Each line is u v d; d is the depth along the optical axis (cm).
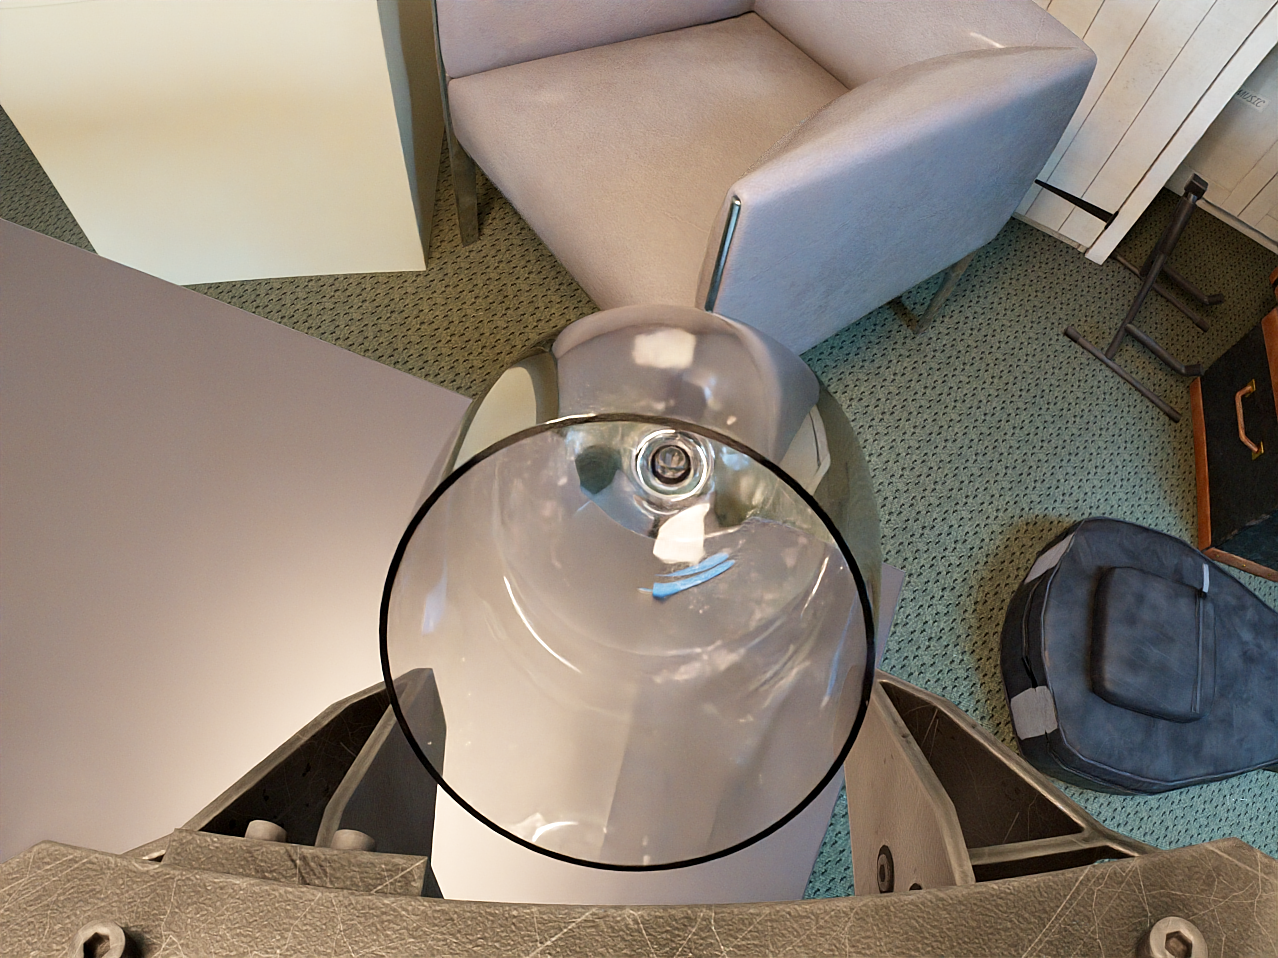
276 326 57.5
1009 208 120.1
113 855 5.3
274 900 5.1
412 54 127.3
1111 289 170.3
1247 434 135.0
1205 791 124.7
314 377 56.0
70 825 42.0
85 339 55.9
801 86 114.2
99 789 43.2
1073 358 160.3
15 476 50.8
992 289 165.4
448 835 44.9
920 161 85.8
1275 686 117.4
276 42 101.0
